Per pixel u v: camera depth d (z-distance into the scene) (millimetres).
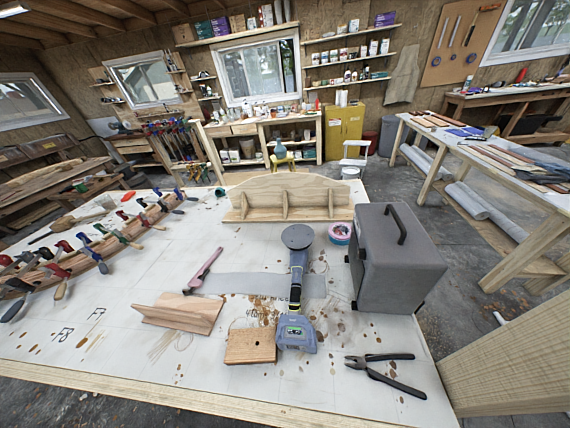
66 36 3118
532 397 272
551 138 2802
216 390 508
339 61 2711
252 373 527
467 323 1205
